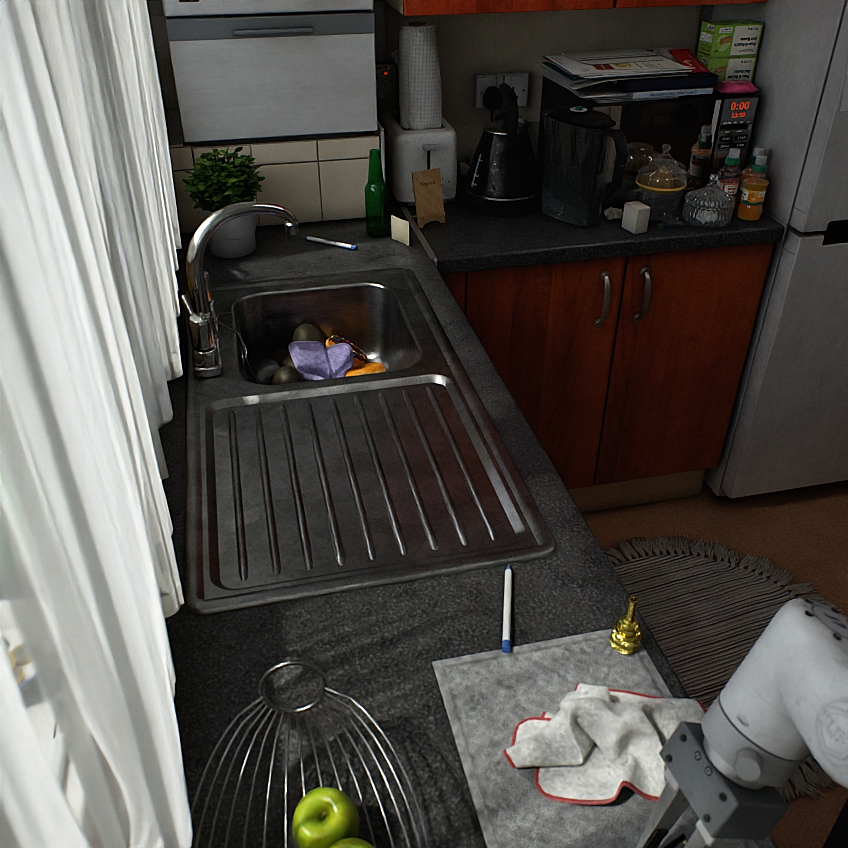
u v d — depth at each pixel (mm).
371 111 1926
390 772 839
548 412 2231
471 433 1329
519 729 872
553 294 2030
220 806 809
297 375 1595
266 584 1051
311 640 978
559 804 807
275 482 1231
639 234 2000
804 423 2384
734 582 2311
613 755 829
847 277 2126
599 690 869
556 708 897
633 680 927
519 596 1036
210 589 1041
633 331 2147
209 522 1146
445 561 1080
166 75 2087
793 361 2243
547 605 1024
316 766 844
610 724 824
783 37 1990
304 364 1688
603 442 2336
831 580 2326
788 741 628
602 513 2557
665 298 2113
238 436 1327
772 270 2147
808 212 1990
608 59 2088
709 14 2321
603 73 1971
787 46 1980
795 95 1975
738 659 2093
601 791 812
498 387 1435
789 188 2040
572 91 2037
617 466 2400
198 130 1863
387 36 2154
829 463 2504
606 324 2116
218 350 1495
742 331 2229
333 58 1844
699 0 1976
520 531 1136
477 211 2106
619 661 949
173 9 1721
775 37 2018
